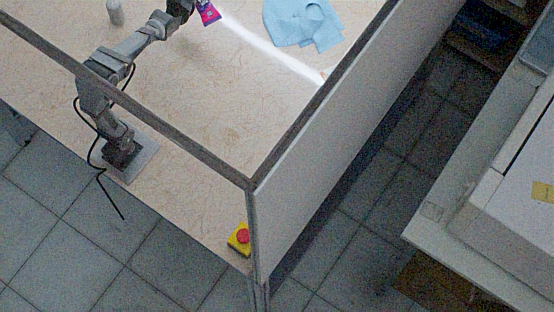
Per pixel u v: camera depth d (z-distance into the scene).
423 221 1.937
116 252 2.767
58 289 2.716
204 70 2.187
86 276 2.734
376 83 1.661
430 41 2.075
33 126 2.954
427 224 1.934
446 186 1.971
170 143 2.103
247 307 2.692
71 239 2.785
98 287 2.719
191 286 2.720
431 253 1.906
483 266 1.892
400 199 2.839
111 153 1.984
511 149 1.728
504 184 1.696
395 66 1.764
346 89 1.389
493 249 1.818
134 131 1.967
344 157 1.903
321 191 1.896
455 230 1.875
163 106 2.145
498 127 2.033
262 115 2.133
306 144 1.358
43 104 2.149
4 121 2.680
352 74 1.355
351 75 1.352
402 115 2.754
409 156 2.903
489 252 1.849
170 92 2.161
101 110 1.742
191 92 2.161
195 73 2.183
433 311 2.426
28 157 2.906
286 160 1.285
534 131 1.744
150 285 2.722
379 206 2.829
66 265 2.749
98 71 1.679
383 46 1.468
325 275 2.734
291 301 2.699
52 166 2.892
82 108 1.752
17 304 2.695
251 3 2.270
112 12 2.169
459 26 2.912
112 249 2.771
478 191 1.691
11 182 2.868
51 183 2.866
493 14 3.005
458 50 3.073
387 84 1.821
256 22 2.245
